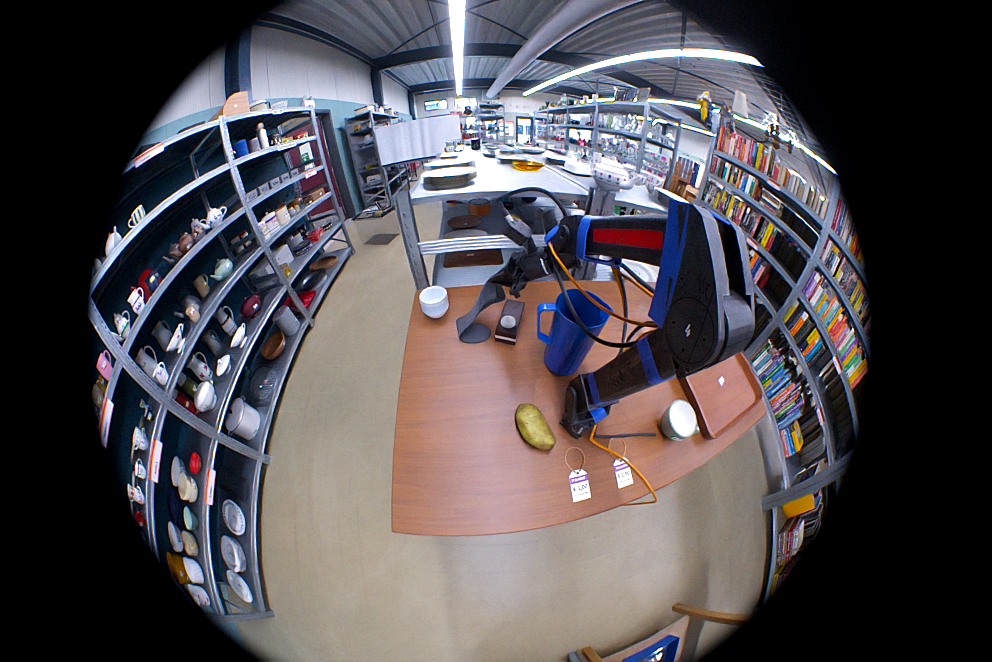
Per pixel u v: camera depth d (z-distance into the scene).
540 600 0.535
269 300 1.218
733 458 0.747
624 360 0.226
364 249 2.551
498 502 0.341
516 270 0.423
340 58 1.357
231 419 0.804
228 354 0.906
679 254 0.114
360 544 0.725
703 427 0.349
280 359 1.342
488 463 0.390
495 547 0.755
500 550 0.743
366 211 2.254
